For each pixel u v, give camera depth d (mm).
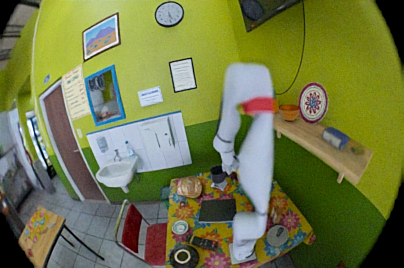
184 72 1233
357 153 184
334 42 252
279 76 720
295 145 676
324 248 255
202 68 1241
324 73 368
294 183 690
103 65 1103
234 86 272
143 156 1432
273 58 725
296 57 520
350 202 210
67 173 1468
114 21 972
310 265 286
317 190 463
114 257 793
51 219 447
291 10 404
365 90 165
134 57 1133
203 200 798
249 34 910
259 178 272
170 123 1356
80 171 1511
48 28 699
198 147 1473
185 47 1165
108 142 1340
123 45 1078
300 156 631
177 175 1556
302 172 611
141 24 1039
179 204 805
